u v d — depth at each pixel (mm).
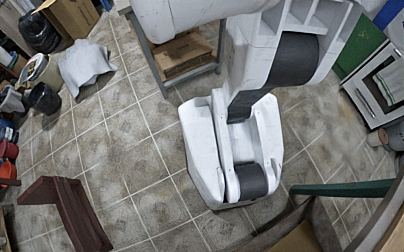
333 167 1011
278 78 263
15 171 1034
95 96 1283
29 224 897
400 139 803
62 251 845
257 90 428
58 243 866
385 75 675
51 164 1087
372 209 856
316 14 201
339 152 1045
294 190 934
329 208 913
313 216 723
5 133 1007
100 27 1650
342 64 1120
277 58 231
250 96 483
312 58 232
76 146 1135
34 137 1179
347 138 1079
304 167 1028
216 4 67
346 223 855
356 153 1030
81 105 1262
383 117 839
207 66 1145
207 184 672
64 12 1170
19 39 1234
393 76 619
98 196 1006
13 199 965
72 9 1224
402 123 783
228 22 276
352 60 1000
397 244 170
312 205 745
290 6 198
